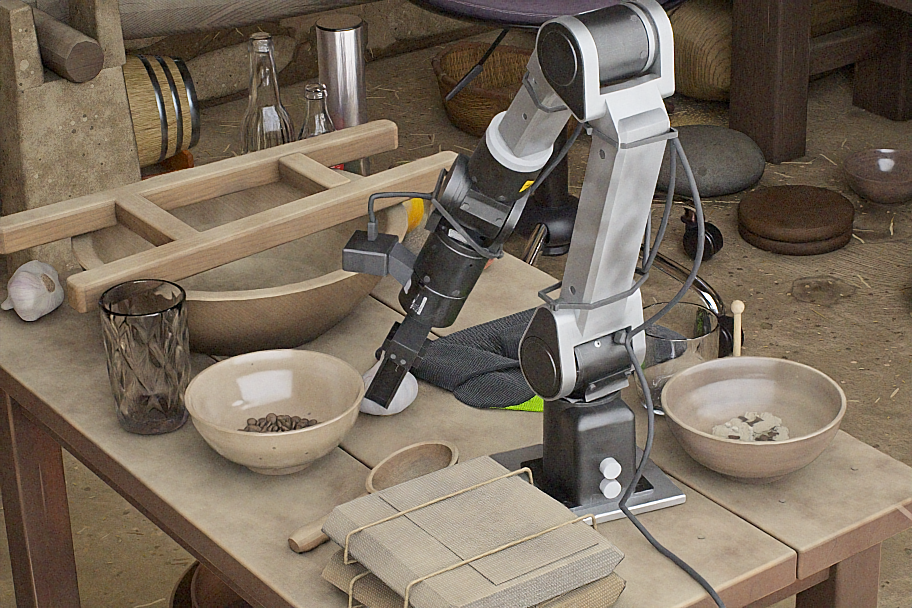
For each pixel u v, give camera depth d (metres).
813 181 4.076
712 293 3.434
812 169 4.126
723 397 2.027
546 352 1.867
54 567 2.411
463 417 2.080
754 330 3.543
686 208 3.771
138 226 2.191
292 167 2.288
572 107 1.741
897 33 4.252
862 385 3.368
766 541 1.872
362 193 2.224
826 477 1.963
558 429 1.910
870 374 3.399
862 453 1.999
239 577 1.882
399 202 2.261
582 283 1.831
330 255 2.334
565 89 1.742
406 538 1.761
